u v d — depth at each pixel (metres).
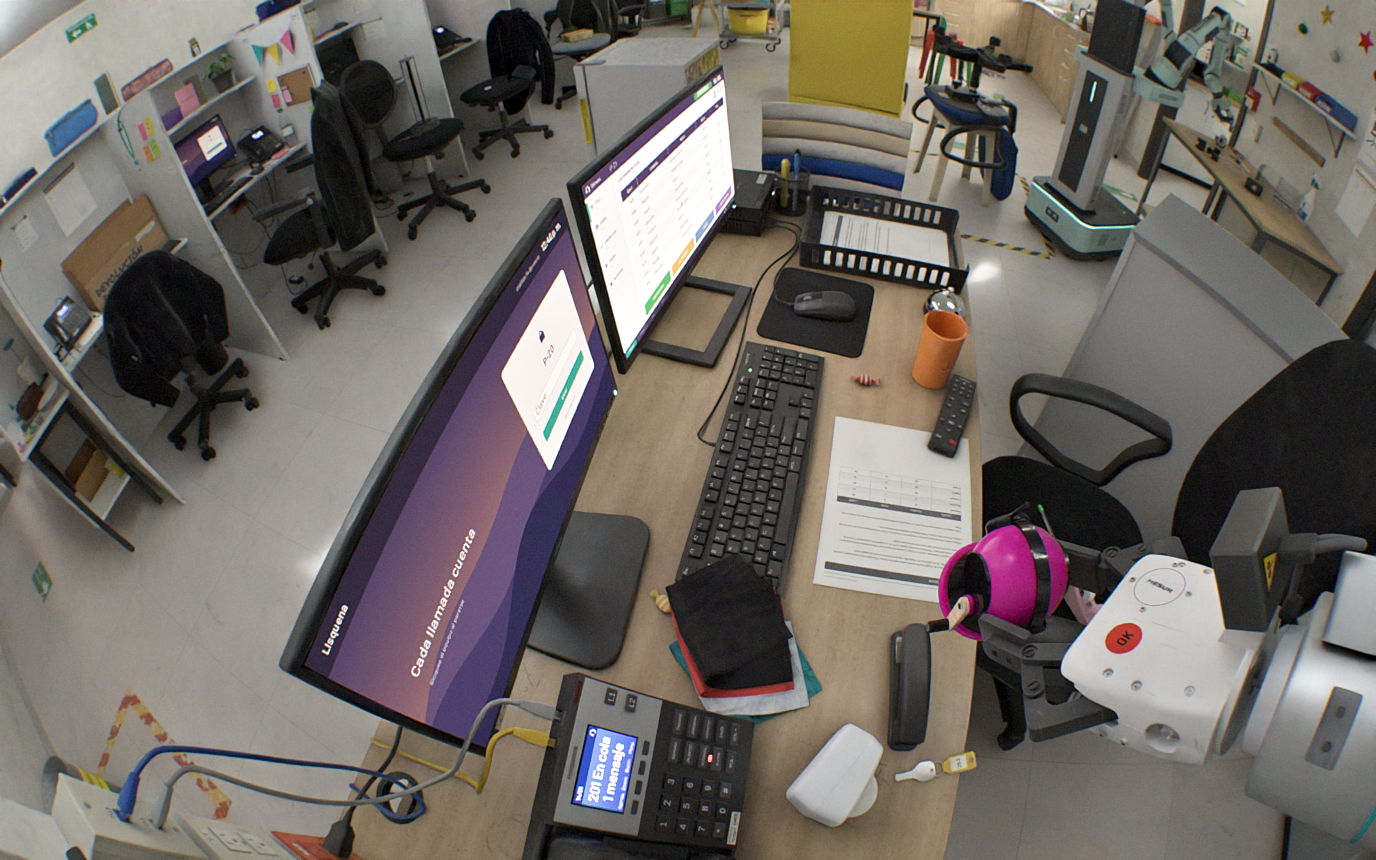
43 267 1.186
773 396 0.862
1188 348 0.947
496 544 0.492
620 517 0.753
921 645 0.568
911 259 1.003
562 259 0.572
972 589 0.311
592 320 0.668
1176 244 0.925
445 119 2.598
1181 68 1.413
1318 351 0.482
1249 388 0.824
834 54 3.184
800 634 0.649
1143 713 0.172
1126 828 0.882
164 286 1.397
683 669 0.631
